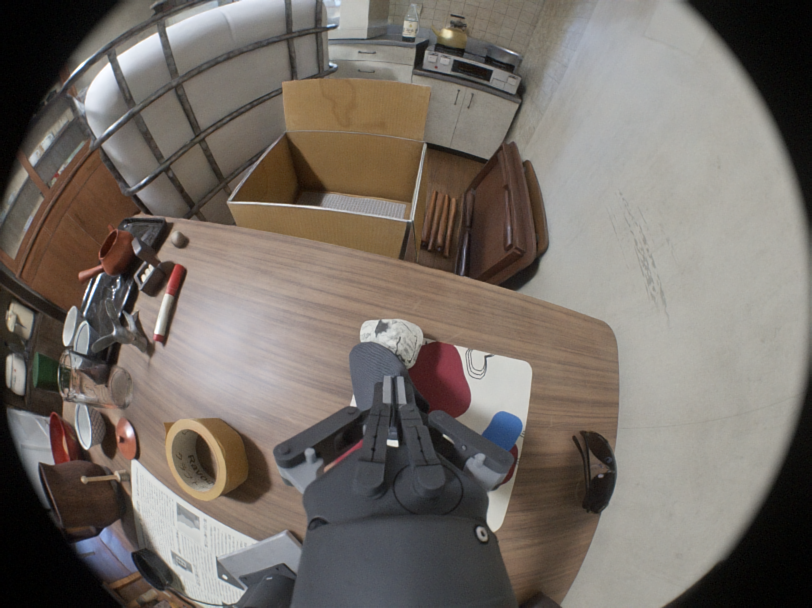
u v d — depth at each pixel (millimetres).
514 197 803
